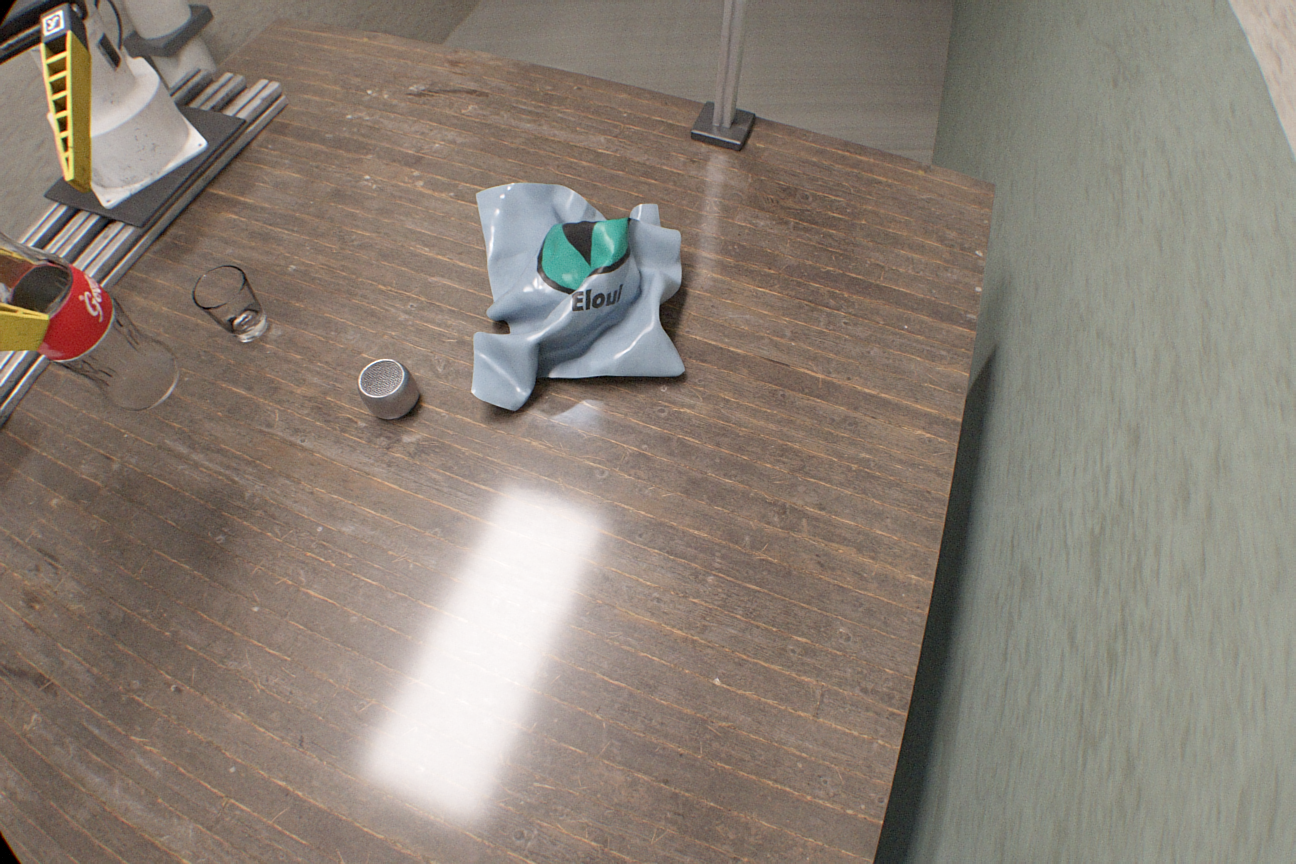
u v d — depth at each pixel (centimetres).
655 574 50.4
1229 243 40.1
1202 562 35.3
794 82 204.3
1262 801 24.9
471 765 43.7
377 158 72.2
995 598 62.9
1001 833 47.0
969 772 55.9
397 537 51.3
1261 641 28.8
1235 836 25.6
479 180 70.6
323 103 77.2
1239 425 35.2
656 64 207.0
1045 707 47.4
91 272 60.1
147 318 61.1
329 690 45.7
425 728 44.7
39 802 40.1
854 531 52.4
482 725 45.0
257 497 52.6
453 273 64.2
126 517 51.3
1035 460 63.4
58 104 32.3
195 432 55.3
